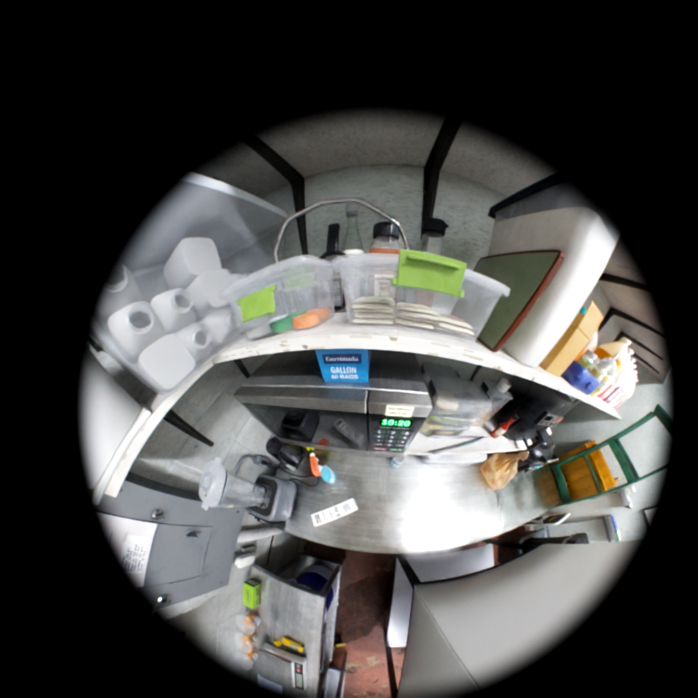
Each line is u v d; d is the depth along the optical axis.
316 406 0.236
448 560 0.661
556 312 0.061
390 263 0.182
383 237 0.160
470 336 0.185
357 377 0.241
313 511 0.541
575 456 0.376
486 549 0.647
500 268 0.104
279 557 0.515
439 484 0.648
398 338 0.141
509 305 0.107
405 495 0.619
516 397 0.414
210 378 0.287
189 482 0.178
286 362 0.313
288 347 0.156
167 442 0.128
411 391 0.238
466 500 0.568
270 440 0.543
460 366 0.549
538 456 0.444
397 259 0.175
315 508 0.553
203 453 0.256
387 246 0.237
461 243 0.187
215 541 0.157
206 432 0.278
